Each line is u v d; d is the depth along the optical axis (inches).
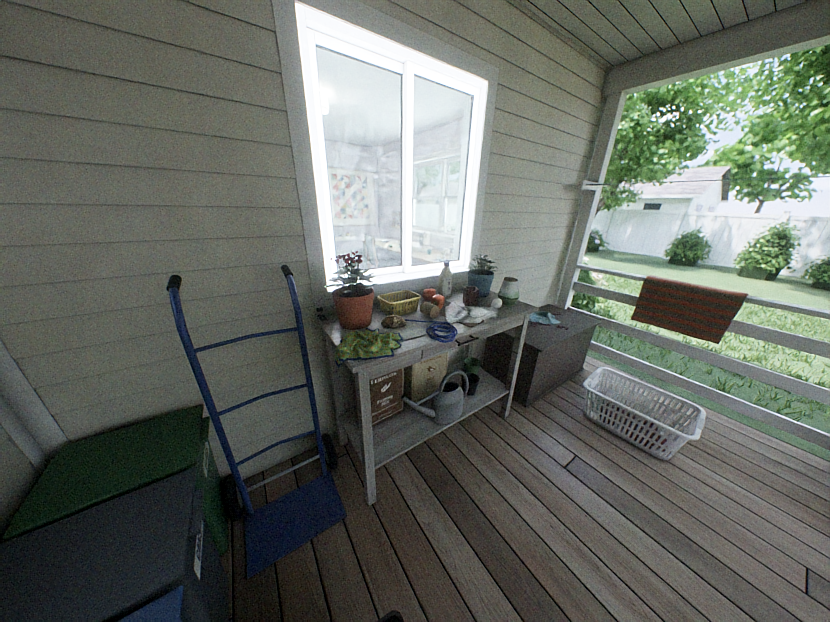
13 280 29.65
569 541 46.08
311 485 53.54
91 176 30.46
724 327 68.57
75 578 23.25
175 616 21.37
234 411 49.01
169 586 23.61
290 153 40.72
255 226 41.21
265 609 37.23
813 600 39.62
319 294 50.65
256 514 48.24
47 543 25.51
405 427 56.97
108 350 36.28
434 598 38.86
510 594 39.50
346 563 42.34
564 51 66.02
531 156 71.78
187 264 37.99
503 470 58.26
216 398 46.43
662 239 406.01
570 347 81.77
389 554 43.62
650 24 59.18
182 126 33.19
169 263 36.85
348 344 39.34
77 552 24.96
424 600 38.63
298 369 53.38
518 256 84.02
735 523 49.44
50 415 34.95
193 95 32.96
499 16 52.81
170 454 34.92
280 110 38.34
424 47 46.54
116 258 33.79
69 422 36.38
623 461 61.21
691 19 57.19
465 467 58.66
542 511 50.56
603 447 64.69
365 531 46.59
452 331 46.79
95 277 33.21
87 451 34.88
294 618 36.51
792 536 47.72
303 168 42.20
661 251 409.78
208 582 31.26
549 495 53.44
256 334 38.75
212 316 41.90
